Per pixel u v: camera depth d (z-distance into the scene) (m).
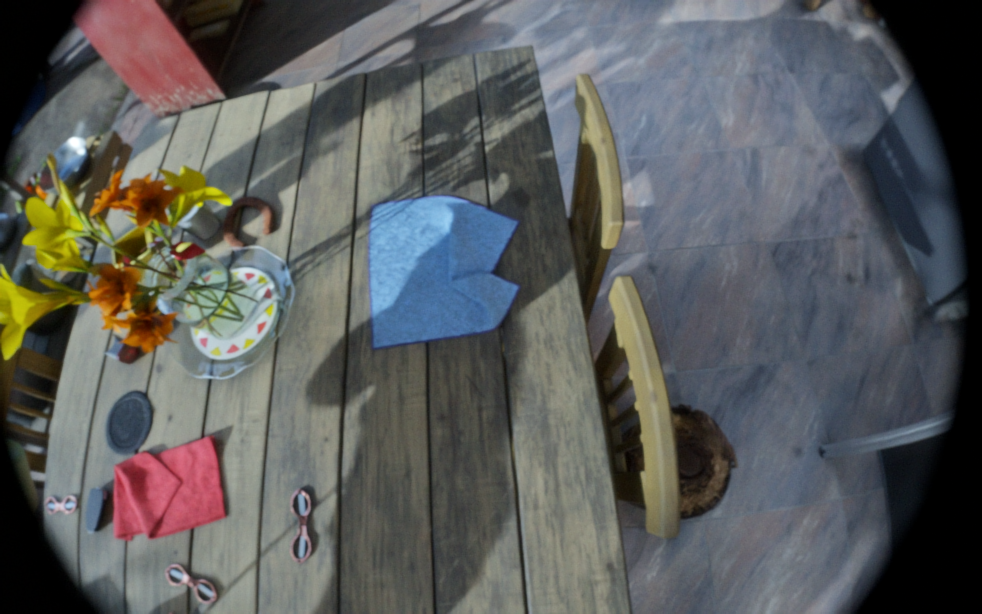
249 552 0.600
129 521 0.633
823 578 1.060
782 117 1.725
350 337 0.718
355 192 0.847
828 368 1.299
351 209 0.828
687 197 1.623
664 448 0.516
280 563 0.587
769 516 1.159
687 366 1.371
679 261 1.521
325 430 0.660
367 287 0.753
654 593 1.126
